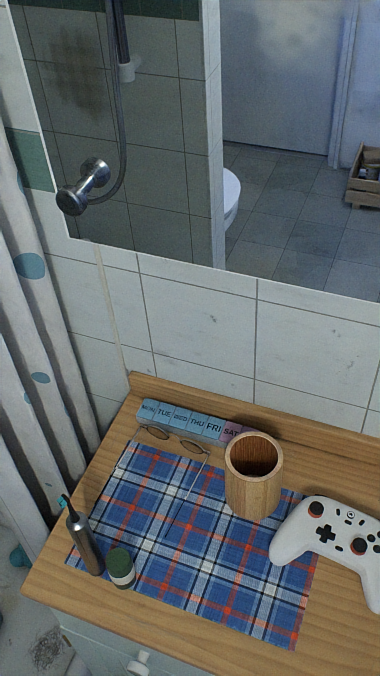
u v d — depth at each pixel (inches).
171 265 29.21
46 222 30.18
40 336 33.91
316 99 15.16
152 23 15.31
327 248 18.35
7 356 28.51
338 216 17.39
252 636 28.53
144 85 16.66
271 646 28.24
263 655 28.01
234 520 32.33
